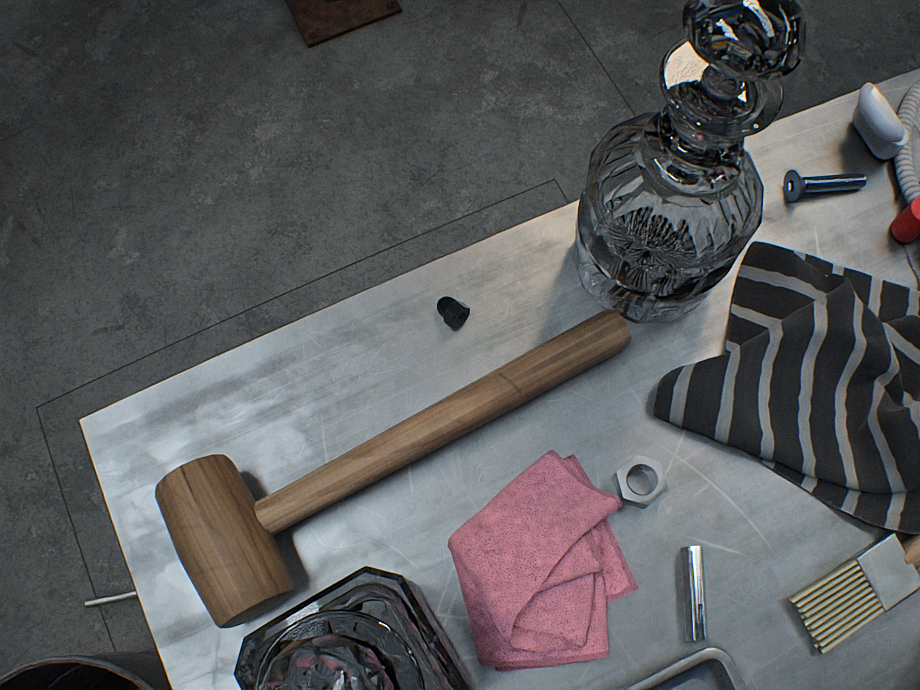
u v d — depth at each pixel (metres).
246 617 0.475
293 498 0.486
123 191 1.563
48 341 1.488
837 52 1.573
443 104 1.574
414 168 1.540
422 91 1.585
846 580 0.483
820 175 0.567
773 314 0.537
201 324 1.480
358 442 0.533
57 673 1.007
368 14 1.629
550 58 1.592
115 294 1.505
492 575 0.468
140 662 0.969
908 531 0.482
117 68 1.645
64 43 1.674
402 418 0.535
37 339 1.491
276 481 0.529
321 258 1.501
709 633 0.490
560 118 1.554
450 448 0.529
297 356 0.550
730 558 0.501
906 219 0.525
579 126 1.547
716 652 0.464
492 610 0.464
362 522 0.519
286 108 1.591
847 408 0.520
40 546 1.389
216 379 0.549
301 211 1.528
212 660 0.501
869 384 0.521
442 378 0.541
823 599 0.480
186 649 0.504
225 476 0.484
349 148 1.559
